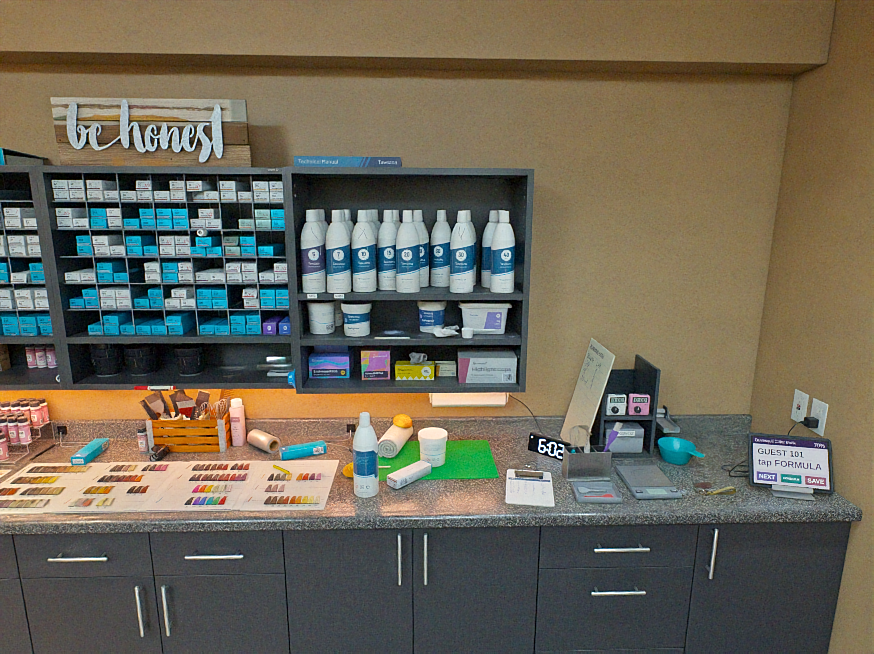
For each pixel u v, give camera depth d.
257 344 2.164
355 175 1.860
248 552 1.704
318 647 1.786
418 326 2.076
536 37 1.814
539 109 2.024
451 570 1.743
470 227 1.992
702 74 2.019
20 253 1.855
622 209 2.113
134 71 1.948
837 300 1.822
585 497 1.745
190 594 1.728
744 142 2.076
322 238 1.835
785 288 2.081
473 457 2.053
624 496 1.793
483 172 1.769
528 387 2.253
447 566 1.740
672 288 2.186
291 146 2.020
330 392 1.908
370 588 1.747
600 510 1.708
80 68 1.939
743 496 1.798
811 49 1.853
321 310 1.920
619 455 2.061
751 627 1.830
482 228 2.099
